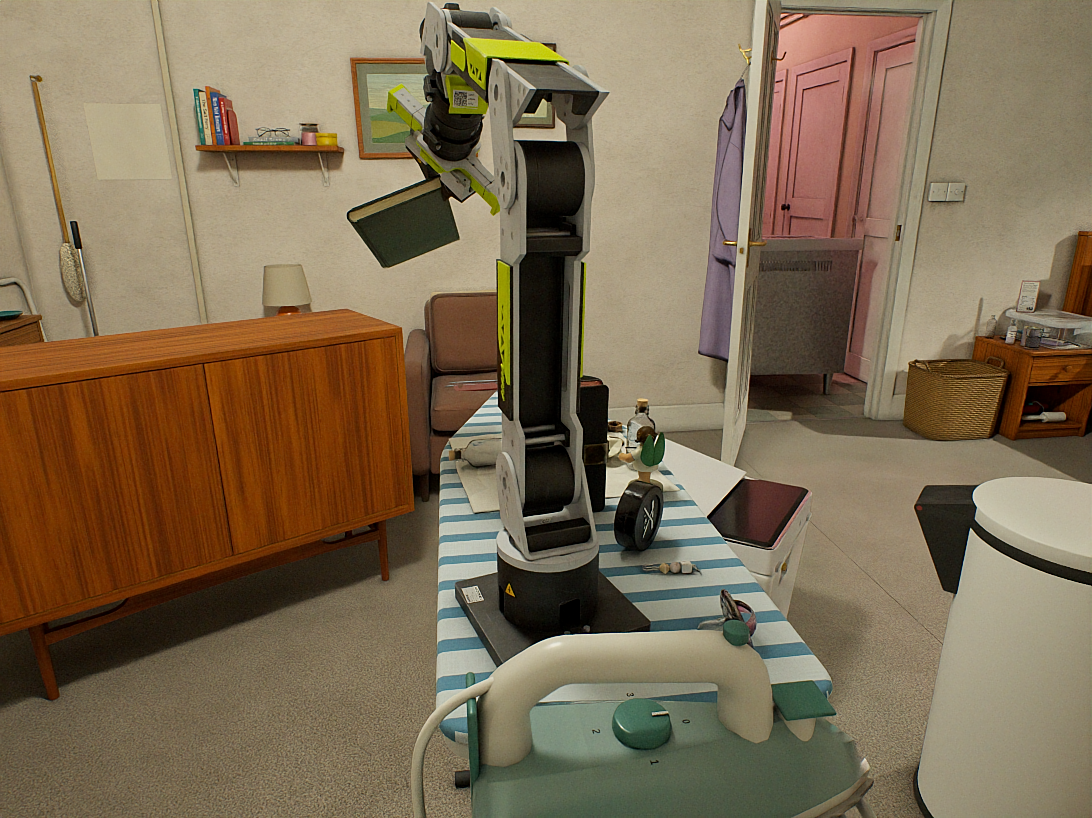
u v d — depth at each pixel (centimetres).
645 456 89.5
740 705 43.7
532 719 45.7
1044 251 371.1
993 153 351.0
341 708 176.1
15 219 298.3
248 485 191.5
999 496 130.1
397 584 230.3
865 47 439.2
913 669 189.4
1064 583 114.2
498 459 64.7
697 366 363.2
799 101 523.4
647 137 325.4
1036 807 125.6
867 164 443.1
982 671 128.0
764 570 159.7
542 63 56.4
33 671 189.9
